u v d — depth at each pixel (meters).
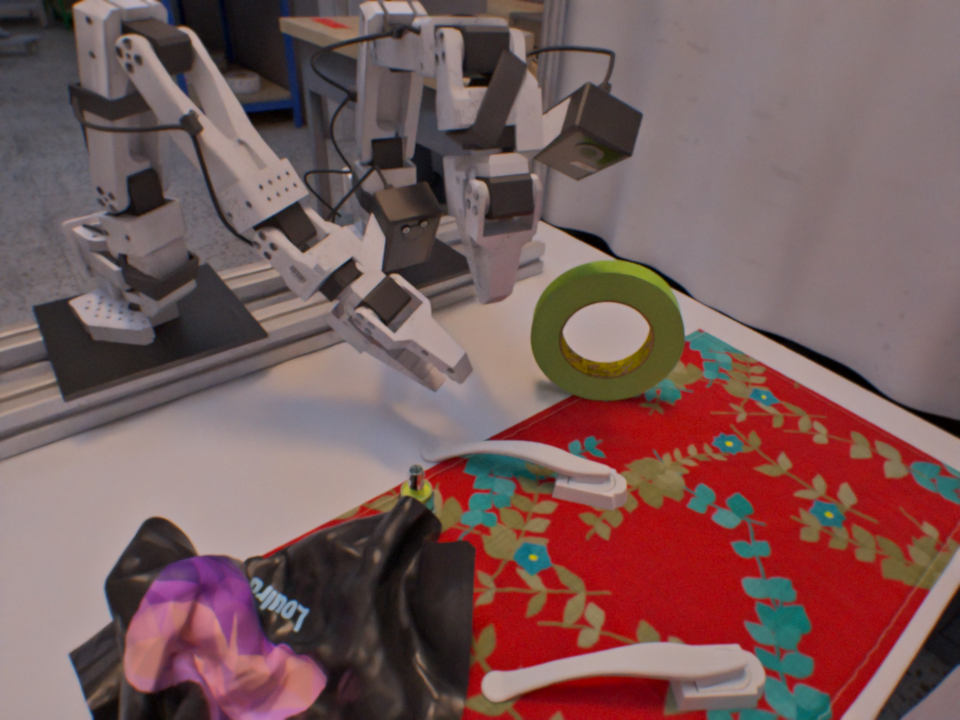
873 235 0.559
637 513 0.443
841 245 0.585
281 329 0.544
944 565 0.421
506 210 0.355
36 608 0.352
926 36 0.477
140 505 0.419
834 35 0.517
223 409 0.506
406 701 0.312
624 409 0.540
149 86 0.361
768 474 0.485
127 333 0.490
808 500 0.464
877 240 0.558
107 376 0.459
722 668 0.326
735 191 0.633
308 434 0.488
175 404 0.507
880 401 0.577
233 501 0.428
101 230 0.488
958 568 0.421
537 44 1.436
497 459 0.478
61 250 2.251
